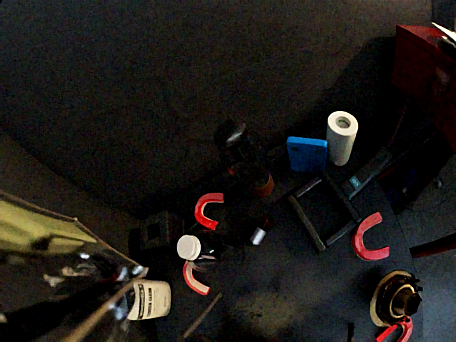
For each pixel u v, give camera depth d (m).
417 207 0.407
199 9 0.114
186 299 0.219
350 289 0.133
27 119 0.108
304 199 0.222
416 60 0.086
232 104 0.224
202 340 0.125
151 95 0.182
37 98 0.101
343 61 0.180
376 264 0.129
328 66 0.189
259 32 0.146
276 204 0.239
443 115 0.074
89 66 0.119
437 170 0.367
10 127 0.087
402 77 0.139
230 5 0.116
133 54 0.134
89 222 0.268
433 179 0.377
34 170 0.159
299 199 0.214
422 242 0.323
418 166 0.466
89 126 0.181
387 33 0.118
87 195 0.288
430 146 0.432
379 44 0.142
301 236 0.200
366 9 0.097
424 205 0.381
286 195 0.238
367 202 0.172
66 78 0.113
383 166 0.163
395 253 0.118
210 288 0.215
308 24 0.137
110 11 0.082
